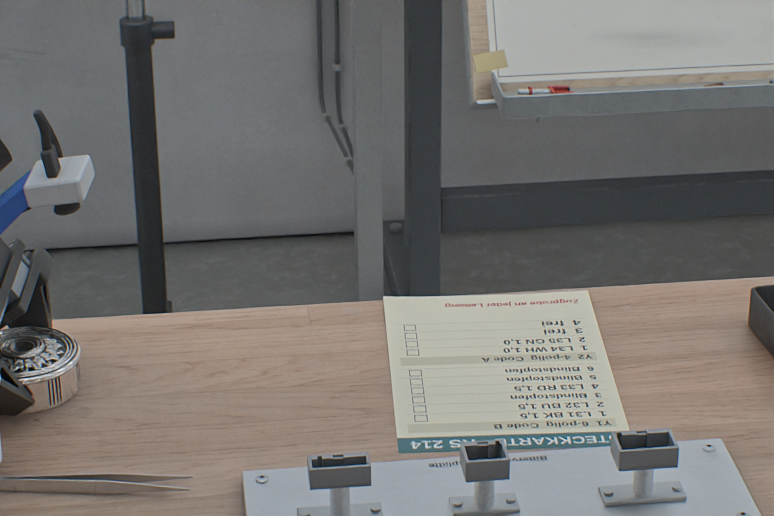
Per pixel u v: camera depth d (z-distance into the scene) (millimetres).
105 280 3394
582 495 1161
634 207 3066
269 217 3518
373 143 2912
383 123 3464
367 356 1332
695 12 2684
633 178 3079
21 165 3419
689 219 3601
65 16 3310
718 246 3498
